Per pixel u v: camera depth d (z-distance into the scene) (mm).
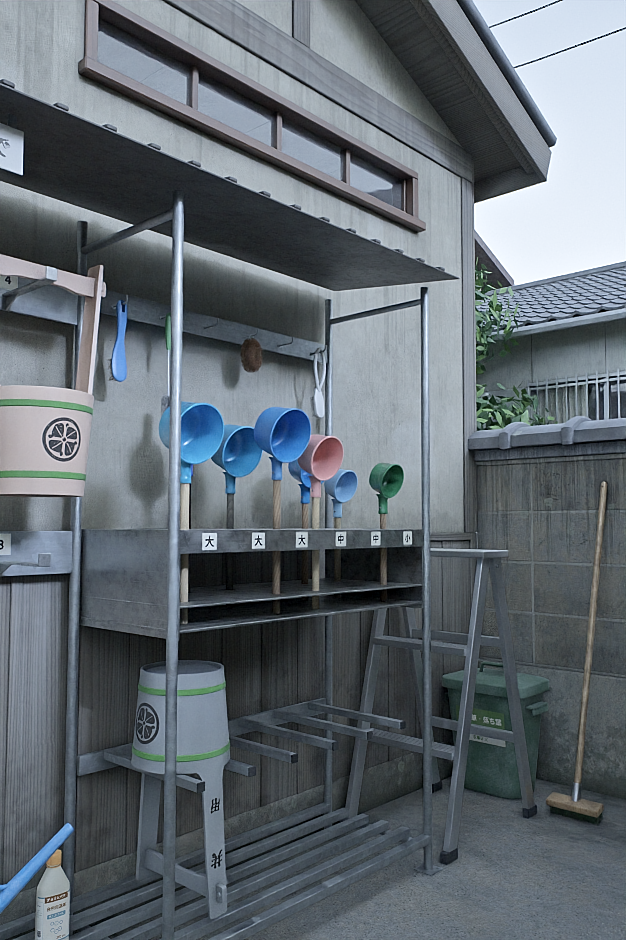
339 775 2650
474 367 3378
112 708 2023
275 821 2374
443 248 3257
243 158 2445
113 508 2052
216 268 2345
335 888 1964
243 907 1842
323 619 2624
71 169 1701
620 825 2616
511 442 3177
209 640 2265
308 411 2614
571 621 3046
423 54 3099
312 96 2695
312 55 2687
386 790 2830
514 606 3210
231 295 2385
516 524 3221
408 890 2147
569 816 2696
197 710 1791
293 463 2307
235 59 2438
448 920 1984
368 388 2854
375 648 2715
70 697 1881
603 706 2934
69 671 1885
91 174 1721
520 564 3202
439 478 3165
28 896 1838
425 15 2874
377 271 2348
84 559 1914
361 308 2843
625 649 2902
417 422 3069
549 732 3070
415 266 2249
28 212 1912
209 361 2311
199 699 1797
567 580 3064
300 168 2581
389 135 3012
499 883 2190
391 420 2947
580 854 2385
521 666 3164
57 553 1876
